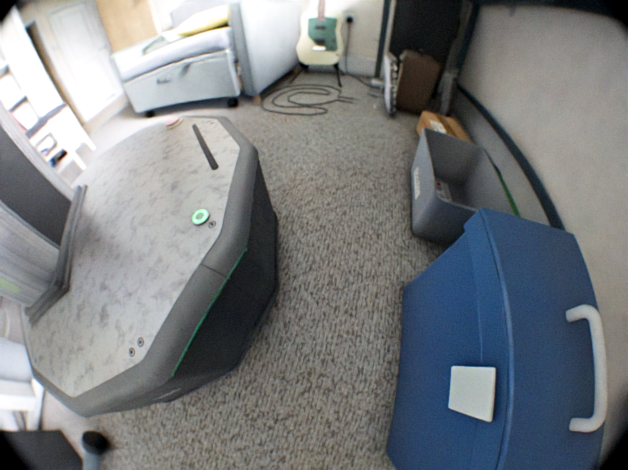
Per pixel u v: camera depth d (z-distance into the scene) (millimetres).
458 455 84
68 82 1090
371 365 315
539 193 332
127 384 95
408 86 747
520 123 445
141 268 155
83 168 730
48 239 123
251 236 209
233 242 175
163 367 112
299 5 860
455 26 607
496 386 91
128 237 175
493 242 147
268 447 226
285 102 915
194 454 196
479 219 173
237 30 558
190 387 200
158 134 309
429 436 139
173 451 190
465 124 851
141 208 198
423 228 426
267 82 890
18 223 75
